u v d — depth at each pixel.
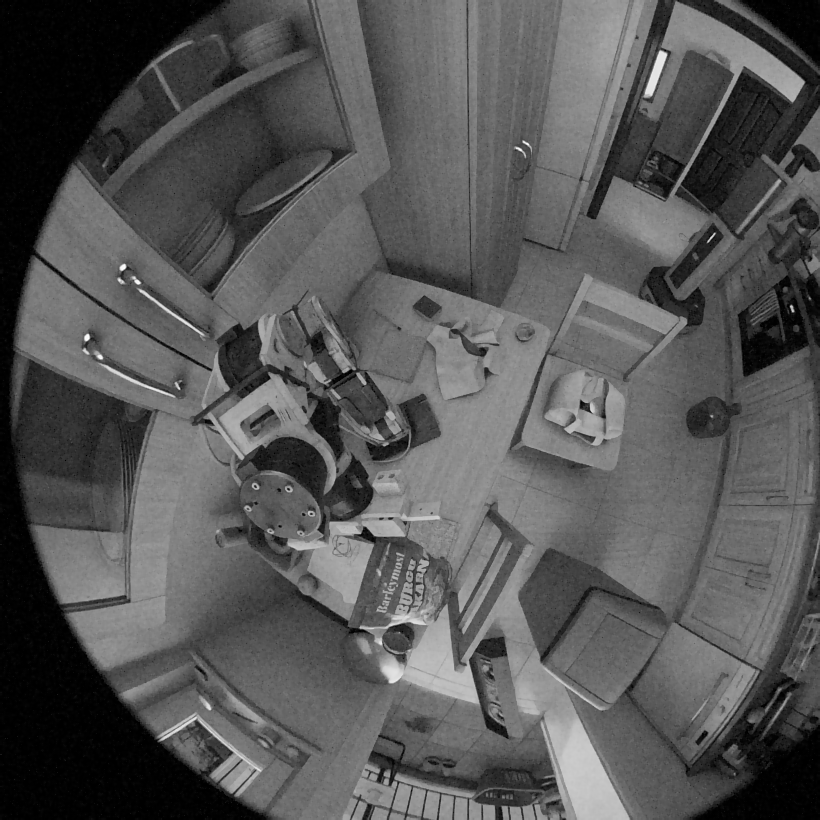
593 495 1.395
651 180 2.319
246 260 0.222
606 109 0.766
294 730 0.281
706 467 1.429
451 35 0.190
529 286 1.787
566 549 1.306
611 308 0.817
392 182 0.592
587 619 0.637
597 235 1.993
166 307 0.124
